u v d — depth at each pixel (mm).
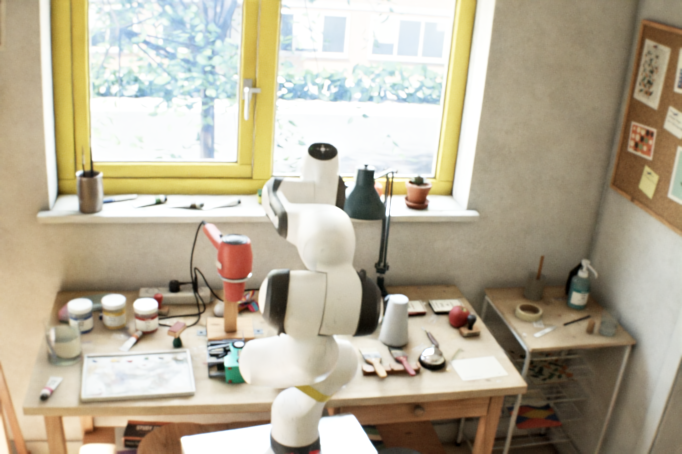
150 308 2142
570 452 2836
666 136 2247
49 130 2225
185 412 1875
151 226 2354
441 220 2504
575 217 2663
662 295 2290
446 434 2946
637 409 2411
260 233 2441
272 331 2250
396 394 1990
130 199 2396
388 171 2299
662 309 2289
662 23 2255
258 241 2451
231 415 2712
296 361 1289
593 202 2654
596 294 2699
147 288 2360
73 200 2357
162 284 2444
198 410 1881
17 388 2492
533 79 2412
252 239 2444
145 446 2113
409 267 2605
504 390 2059
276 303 1237
